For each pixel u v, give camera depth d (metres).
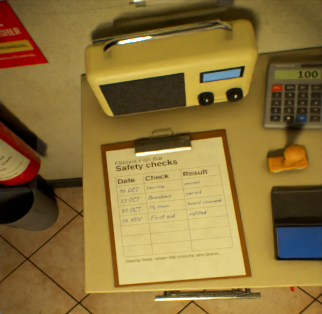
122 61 0.567
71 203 1.556
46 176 1.437
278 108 0.660
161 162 0.684
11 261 1.542
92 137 0.720
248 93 0.691
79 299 1.468
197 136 0.686
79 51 0.683
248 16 0.608
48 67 0.729
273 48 0.694
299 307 1.345
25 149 0.938
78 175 1.439
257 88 0.691
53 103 0.872
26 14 0.587
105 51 0.554
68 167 1.339
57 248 1.524
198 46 0.553
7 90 0.808
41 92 0.821
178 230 0.654
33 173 1.006
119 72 0.568
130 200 0.678
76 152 1.193
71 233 1.529
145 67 0.562
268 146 0.665
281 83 0.668
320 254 0.602
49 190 1.584
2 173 0.918
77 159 1.259
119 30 0.631
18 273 1.527
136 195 0.678
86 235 0.681
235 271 0.626
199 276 0.633
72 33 0.634
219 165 0.667
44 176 1.436
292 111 0.655
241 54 0.545
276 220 0.634
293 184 0.645
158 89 0.608
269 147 0.665
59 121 0.967
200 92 0.631
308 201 0.633
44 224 1.475
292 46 0.690
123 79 0.576
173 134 0.696
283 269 0.619
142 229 0.664
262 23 0.626
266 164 0.659
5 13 0.578
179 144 0.680
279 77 0.669
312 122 0.650
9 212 1.519
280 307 1.354
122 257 0.659
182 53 0.555
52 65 0.723
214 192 0.658
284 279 0.616
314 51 0.689
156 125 0.705
